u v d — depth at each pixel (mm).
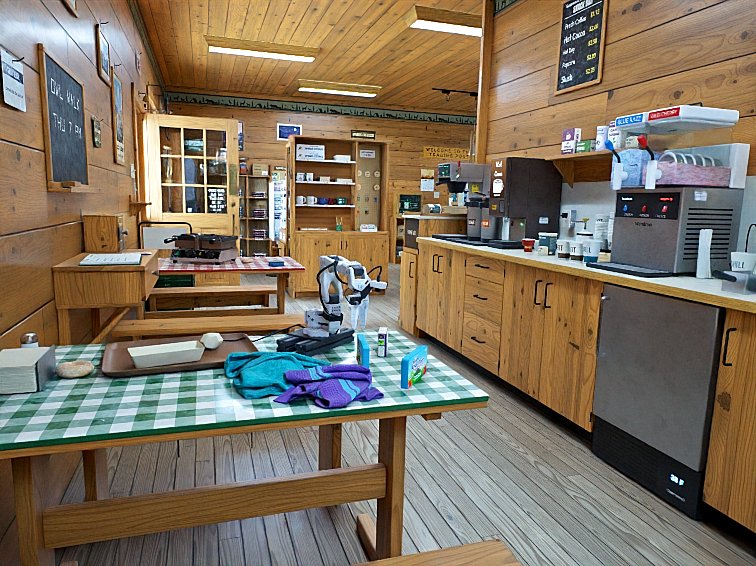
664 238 2434
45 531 1360
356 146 6614
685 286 2121
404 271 4984
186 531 1944
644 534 1998
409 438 2757
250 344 1650
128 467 2389
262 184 9786
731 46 2530
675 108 2301
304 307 6022
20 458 1269
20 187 1734
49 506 1420
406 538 1937
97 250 2602
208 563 1778
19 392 1234
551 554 1869
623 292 2380
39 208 1930
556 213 3714
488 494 2245
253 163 9692
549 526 2032
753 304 1808
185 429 1098
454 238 4398
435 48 6500
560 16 3688
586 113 3491
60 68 2221
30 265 1815
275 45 6439
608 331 2474
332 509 2106
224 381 1357
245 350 1623
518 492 2267
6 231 1601
